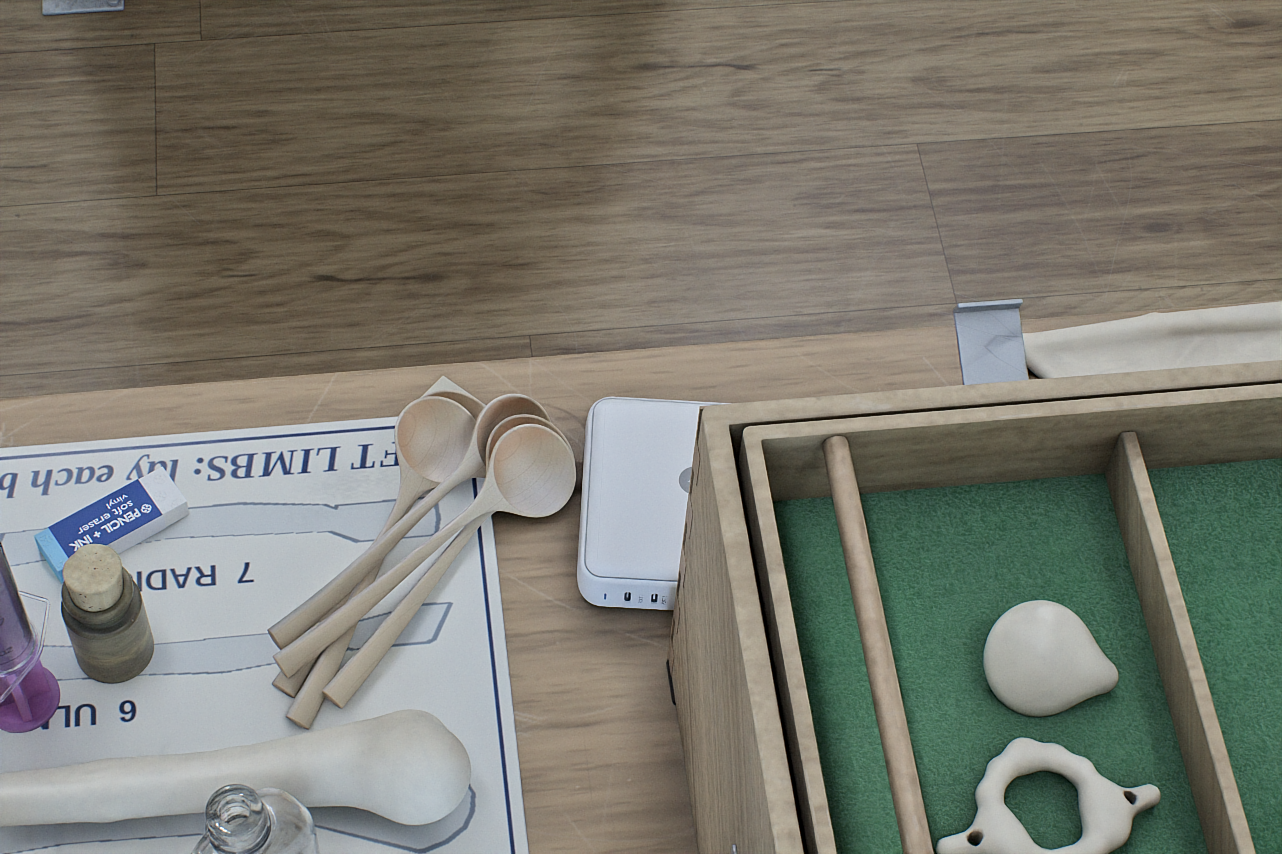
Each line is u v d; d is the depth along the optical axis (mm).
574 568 1040
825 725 822
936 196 2199
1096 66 2300
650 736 996
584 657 1016
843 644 840
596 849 966
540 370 1098
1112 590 858
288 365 2058
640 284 2125
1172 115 2270
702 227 2165
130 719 988
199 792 937
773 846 755
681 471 1034
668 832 972
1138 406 849
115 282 2099
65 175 2165
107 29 2267
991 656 825
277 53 2260
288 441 1069
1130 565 862
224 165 2180
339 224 2147
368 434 1073
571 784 982
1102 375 860
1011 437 855
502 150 2205
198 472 1057
